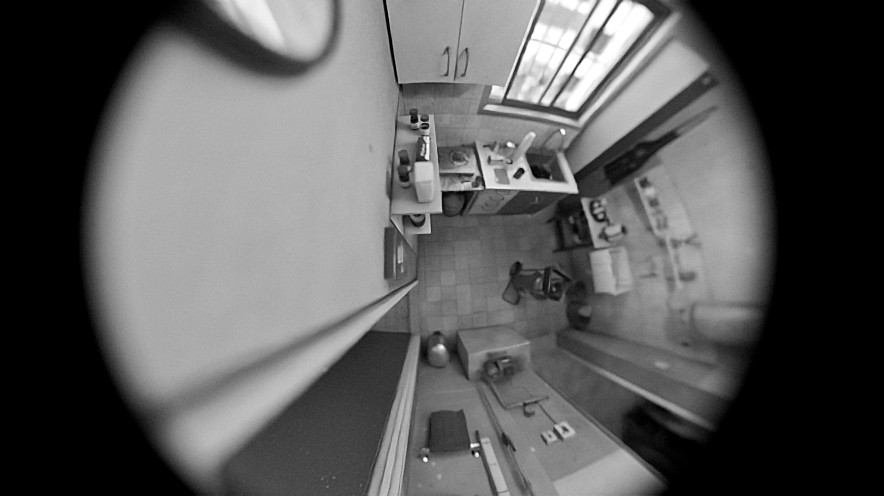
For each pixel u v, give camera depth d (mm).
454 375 1236
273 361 106
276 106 99
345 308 230
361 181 325
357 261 295
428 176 457
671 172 690
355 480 245
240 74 60
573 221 1708
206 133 51
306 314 143
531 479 303
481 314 1838
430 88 925
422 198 549
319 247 181
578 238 1706
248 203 87
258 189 96
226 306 65
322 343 166
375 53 341
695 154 491
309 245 162
